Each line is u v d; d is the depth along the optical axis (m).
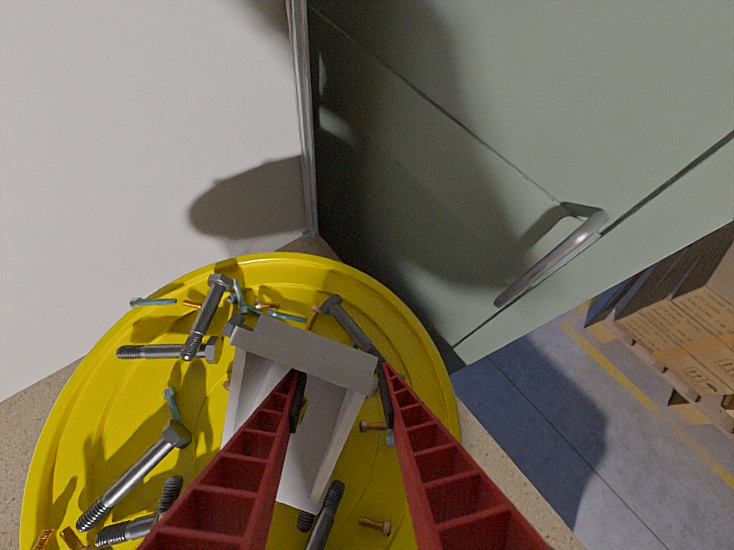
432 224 0.614
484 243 0.530
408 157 0.558
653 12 0.249
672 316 1.222
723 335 1.123
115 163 0.390
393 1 0.426
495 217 0.475
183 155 0.439
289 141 0.542
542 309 0.497
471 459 0.078
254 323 0.296
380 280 0.962
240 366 0.107
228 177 0.515
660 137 0.285
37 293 0.450
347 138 0.692
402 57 0.462
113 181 0.404
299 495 0.134
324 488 0.136
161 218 0.491
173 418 0.247
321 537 0.211
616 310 1.455
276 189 0.609
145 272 0.550
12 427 0.540
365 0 0.461
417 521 0.069
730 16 0.222
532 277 0.415
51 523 0.212
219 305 0.303
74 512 0.216
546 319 0.502
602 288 0.399
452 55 0.400
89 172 0.379
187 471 0.237
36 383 0.575
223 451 0.080
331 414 0.145
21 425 0.542
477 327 0.679
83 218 0.414
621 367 1.472
